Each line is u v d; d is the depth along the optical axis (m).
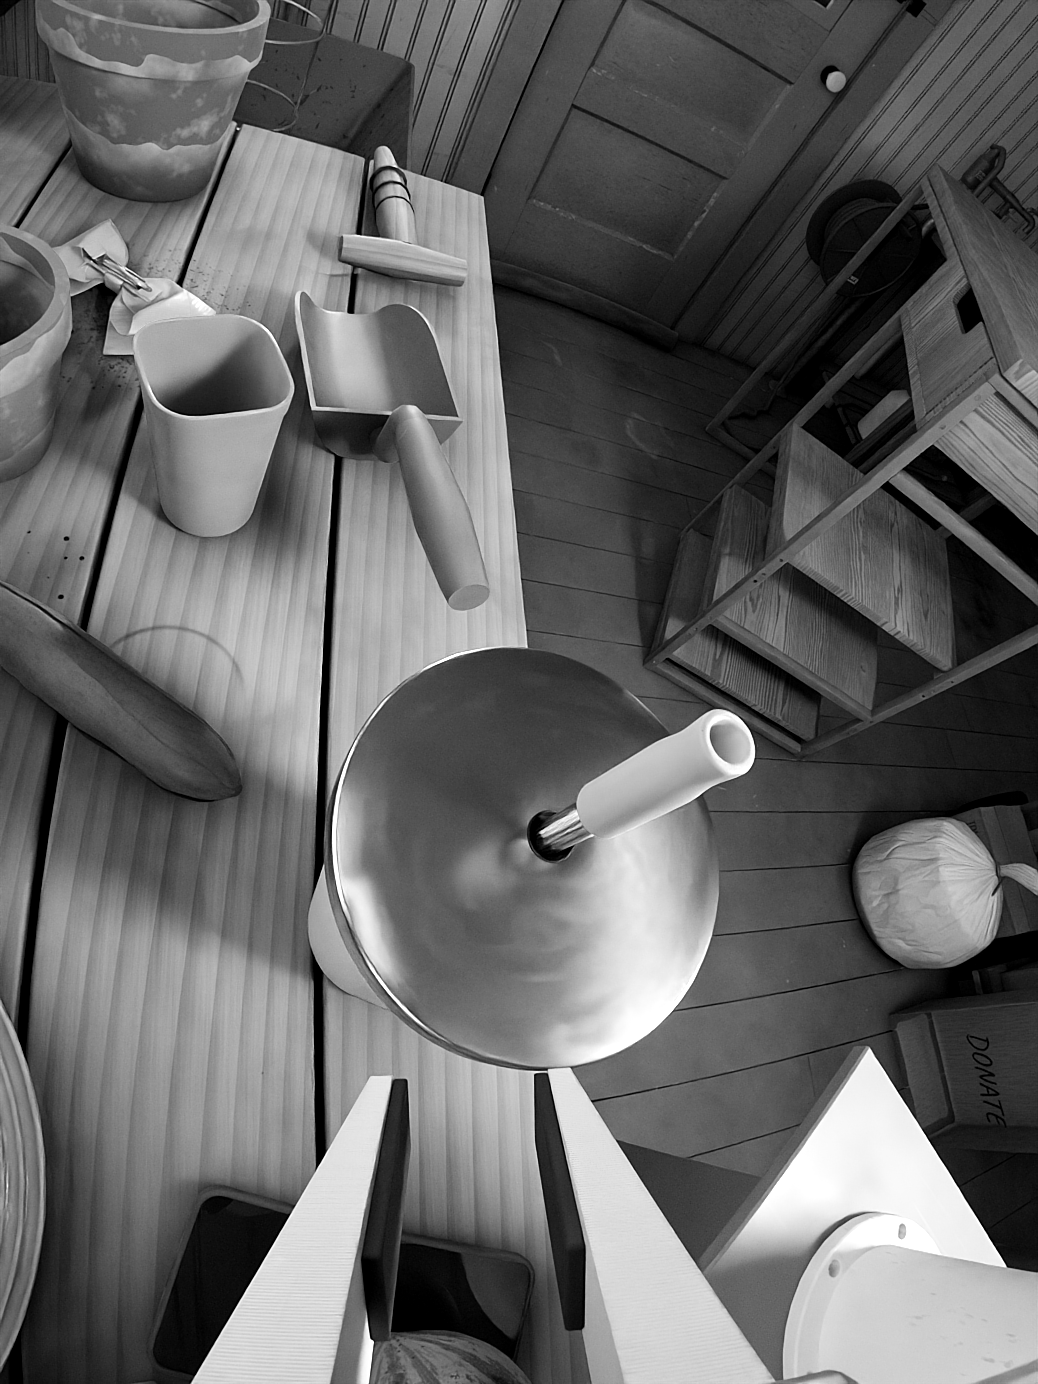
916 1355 0.225
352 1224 0.057
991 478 0.971
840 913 1.539
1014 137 1.644
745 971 1.367
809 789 1.663
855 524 1.379
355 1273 0.052
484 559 0.419
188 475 0.293
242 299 0.430
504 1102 0.292
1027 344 0.842
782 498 1.316
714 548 1.540
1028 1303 0.210
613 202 1.885
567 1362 0.250
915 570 1.413
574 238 1.984
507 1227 0.268
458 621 0.392
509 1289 0.249
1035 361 0.817
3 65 0.667
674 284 2.156
